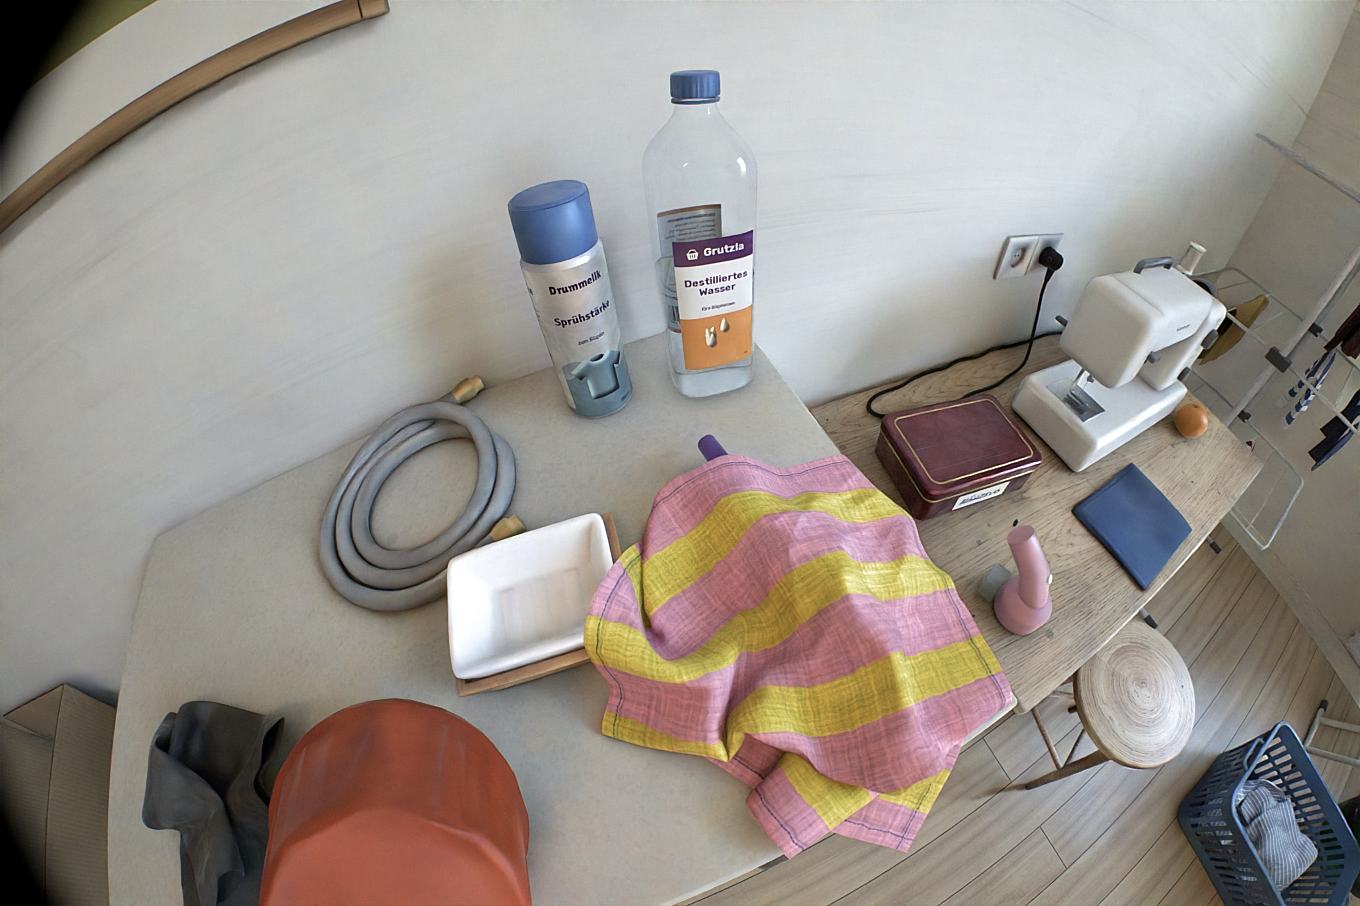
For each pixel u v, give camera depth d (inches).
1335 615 44.06
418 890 4.01
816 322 24.57
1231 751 38.35
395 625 11.19
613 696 10.48
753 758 10.05
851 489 14.92
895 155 18.58
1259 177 34.90
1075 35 16.01
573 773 9.54
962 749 42.26
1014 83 17.45
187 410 10.39
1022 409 28.44
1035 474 26.54
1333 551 43.67
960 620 12.43
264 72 6.14
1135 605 21.29
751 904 33.04
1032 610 19.11
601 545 11.24
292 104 7.25
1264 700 42.84
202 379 10.25
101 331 6.58
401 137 9.86
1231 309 33.12
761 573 12.01
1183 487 26.65
